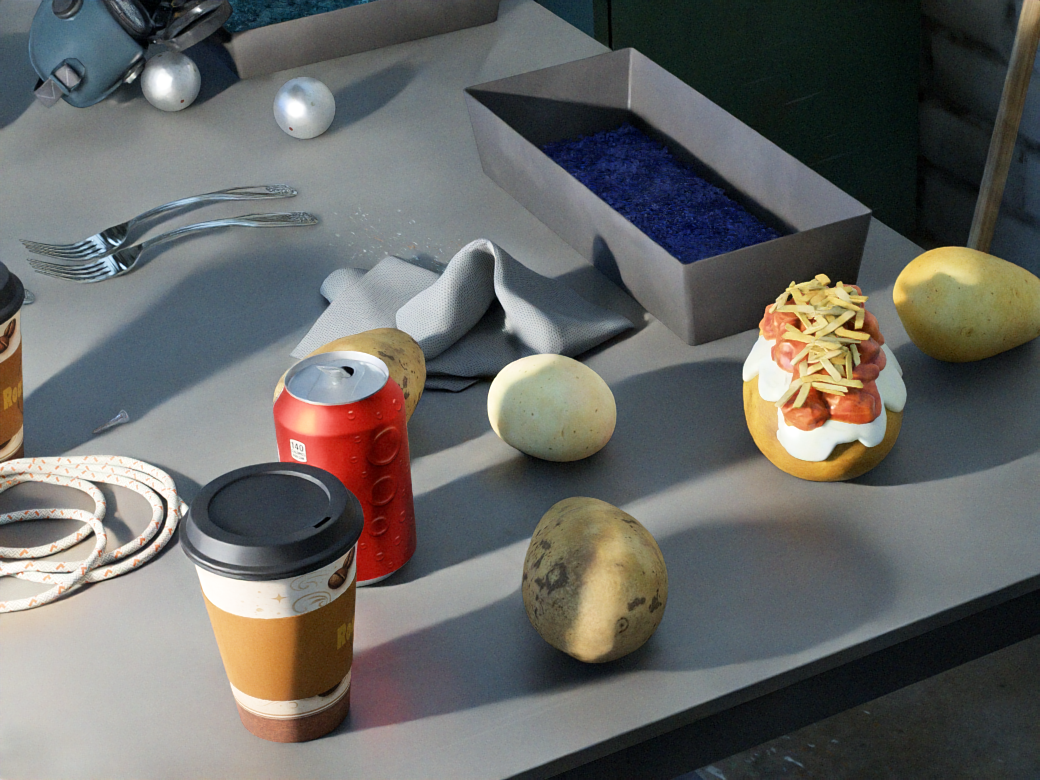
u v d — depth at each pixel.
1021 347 1.527
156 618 1.335
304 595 1.188
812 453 1.365
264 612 1.189
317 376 1.323
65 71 1.825
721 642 1.292
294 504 1.207
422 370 1.460
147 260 1.682
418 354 1.465
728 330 1.553
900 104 2.883
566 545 1.262
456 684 1.273
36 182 1.792
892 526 1.372
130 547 1.383
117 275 1.662
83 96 1.847
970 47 2.826
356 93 1.894
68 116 1.886
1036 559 1.339
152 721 1.260
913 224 2.970
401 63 1.937
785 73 2.773
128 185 1.780
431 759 1.224
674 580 1.340
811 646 1.285
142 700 1.275
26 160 1.824
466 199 1.734
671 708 1.248
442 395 1.514
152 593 1.354
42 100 1.829
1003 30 2.769
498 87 1.752
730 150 1.690
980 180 2.875
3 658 1.311
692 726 1.266
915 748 2.329
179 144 1.833
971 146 2.870
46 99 1.827
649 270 1.558
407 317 1.539
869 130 2.874
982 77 2.817
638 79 1.784
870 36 2.818
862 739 2.344
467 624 1.316
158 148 1.830
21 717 1.268
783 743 2.345
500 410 1.428
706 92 2.725
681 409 1.486
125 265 1.666
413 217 1.715
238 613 1.194
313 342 1.568
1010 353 1.522
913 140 2.917
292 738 1.237
